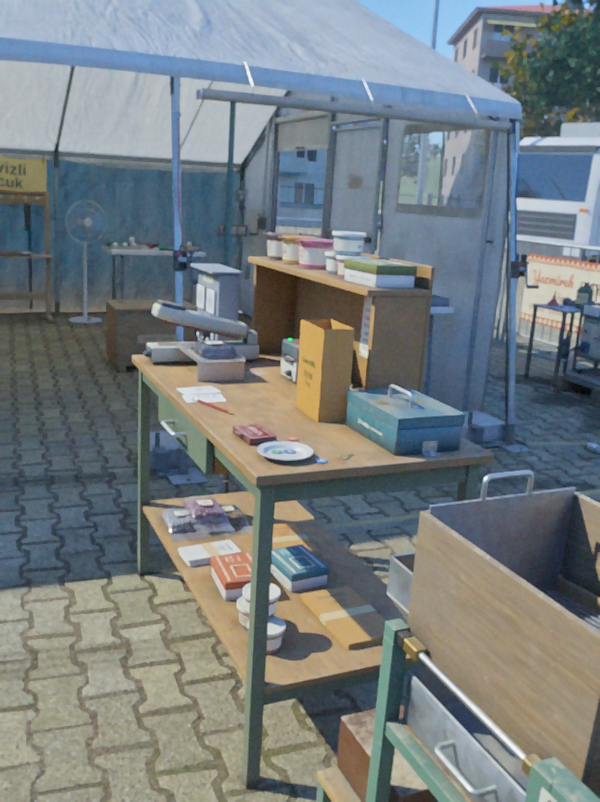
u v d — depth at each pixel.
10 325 7.409
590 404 5.718
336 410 2.001
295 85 3.829
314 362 1.984
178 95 3.606
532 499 1.366
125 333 5.745
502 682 1.101
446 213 5.189
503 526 1.354
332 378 1.977
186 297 8.765
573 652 0.966
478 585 1.144
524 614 1.051
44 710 2.036
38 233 7.935
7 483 3.558
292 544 2.447
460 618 1.190
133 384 5.484
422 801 1.441
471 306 4.960
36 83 6.687
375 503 3.617
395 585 1.383
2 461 3.834
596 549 1.363
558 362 6.196
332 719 2.082
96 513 3.309
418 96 4.130
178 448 3.795
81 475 3.721
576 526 1.406
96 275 8.278
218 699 2.136
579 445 4.674
